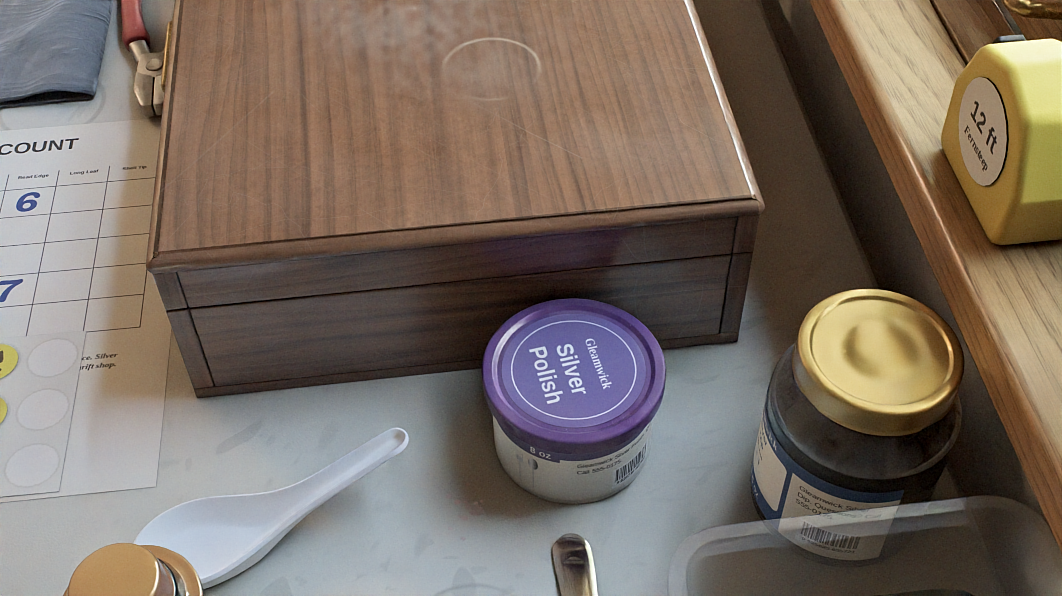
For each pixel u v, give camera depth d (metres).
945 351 0.514
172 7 0.868
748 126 0.778
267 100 0.637
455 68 0.652
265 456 0.619
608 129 0.619
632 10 0.684
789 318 0.674
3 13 0.853
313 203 0.587
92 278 0.699
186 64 0.657
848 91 0.763
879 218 0.732
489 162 0.604
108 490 0.607
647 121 0.623
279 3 0.692
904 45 0.601
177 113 0.631
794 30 0.859
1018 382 0.468
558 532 0.589
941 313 0.655
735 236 0.601
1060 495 0.440
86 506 0.601
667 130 0.618
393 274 0.591
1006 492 0.599
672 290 0.625
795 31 0.857
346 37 0.671
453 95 0.638
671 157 0.605
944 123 0.544
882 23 0.613
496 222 0.579
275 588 0.571
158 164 0.610
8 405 0.641
